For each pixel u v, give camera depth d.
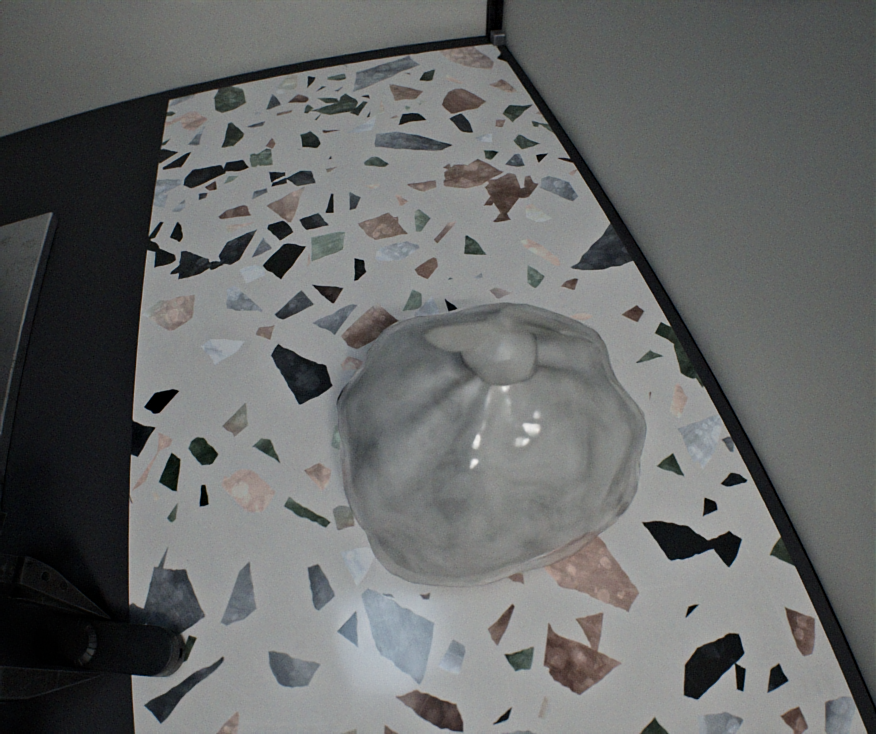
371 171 0.606
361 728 0.321
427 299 0.505
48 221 0.564
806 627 0.342
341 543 0.387
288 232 0.557
